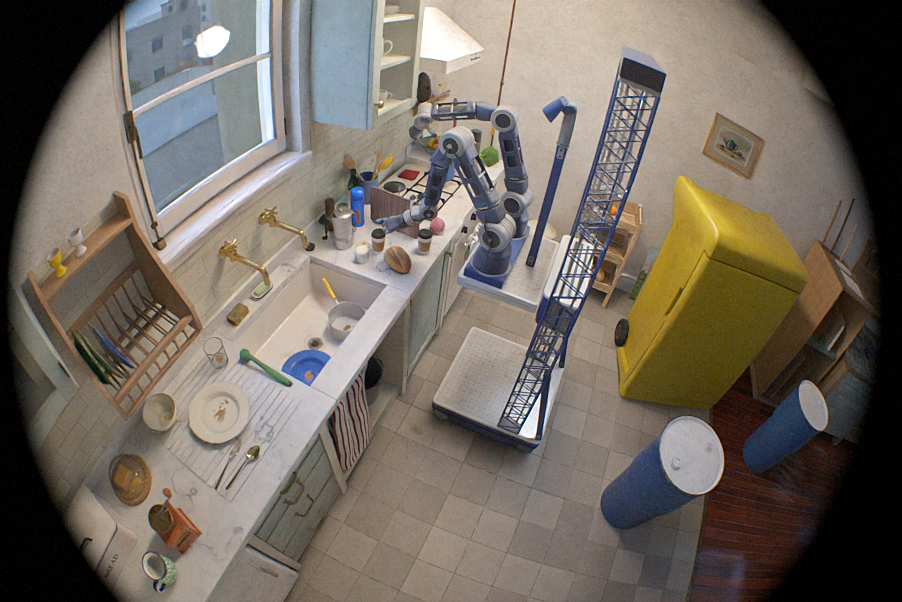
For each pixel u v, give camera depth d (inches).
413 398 91.89
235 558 34.51
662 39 71.69
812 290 77.15
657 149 92.78
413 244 74.47
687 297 71.25
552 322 60.47
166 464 39.70
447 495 76.43
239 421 45.46
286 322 68.89
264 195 57.45
